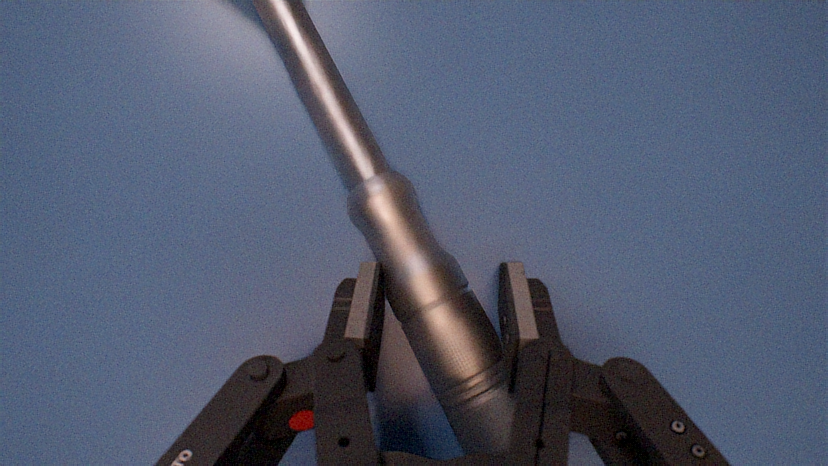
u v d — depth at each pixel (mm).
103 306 187
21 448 177
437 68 207
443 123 203
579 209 197
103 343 184
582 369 137
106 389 181
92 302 187
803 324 191
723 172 202
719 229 197
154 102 202
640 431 117
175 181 196
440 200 197
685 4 215
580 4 214
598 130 204
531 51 210
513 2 214
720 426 183
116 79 204
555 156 201
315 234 193
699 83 209
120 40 207
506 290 159
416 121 203
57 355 183
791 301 192
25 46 206
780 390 186
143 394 181
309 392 133
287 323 187
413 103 204
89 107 201
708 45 212
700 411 184
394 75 206
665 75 209
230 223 194
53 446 177
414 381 184
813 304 192
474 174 199
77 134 199
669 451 111
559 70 208
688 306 191
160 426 179
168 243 192
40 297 187
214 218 194
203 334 186
